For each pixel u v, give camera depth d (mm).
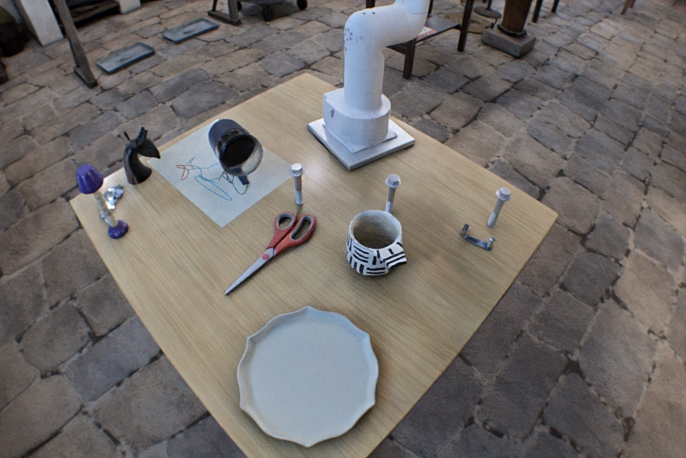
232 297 622
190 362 547
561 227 1683
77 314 1348
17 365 1189
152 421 1118
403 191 783
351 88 767
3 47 2900
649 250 1595
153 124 2141
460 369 1262
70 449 1027
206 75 2506
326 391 521
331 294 630
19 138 2108
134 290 622
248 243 693
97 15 3563
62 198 1758
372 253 589
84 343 1273
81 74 2524
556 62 2840
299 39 2872
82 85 2517
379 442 482
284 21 3131
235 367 546
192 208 745
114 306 1382
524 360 1276
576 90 2546
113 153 1974
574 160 2003
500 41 2833
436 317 604
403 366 552
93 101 2347
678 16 4414
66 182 1828
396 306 617
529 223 734
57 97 2426
